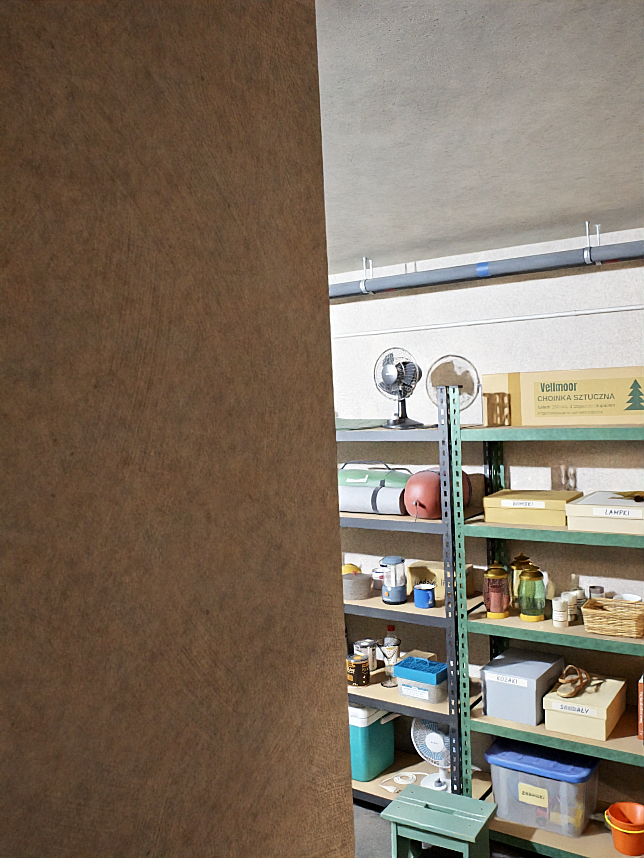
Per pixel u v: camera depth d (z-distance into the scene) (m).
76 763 0.441
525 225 2.631
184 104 0.521
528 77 1.345
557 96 1.440
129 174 0.481
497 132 1.641
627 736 2.586
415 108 1.480
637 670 2.850
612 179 2.060
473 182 2.045
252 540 0.574
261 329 0.586
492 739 3.191
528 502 2.706
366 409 3.490
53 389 0.434
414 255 3.139
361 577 3.163
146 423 0.491
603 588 2.778
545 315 2.956
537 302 2.991
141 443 0.487
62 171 0.439
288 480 0.611
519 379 2.805
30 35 0.421
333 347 3.575
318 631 0.642
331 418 0.661
